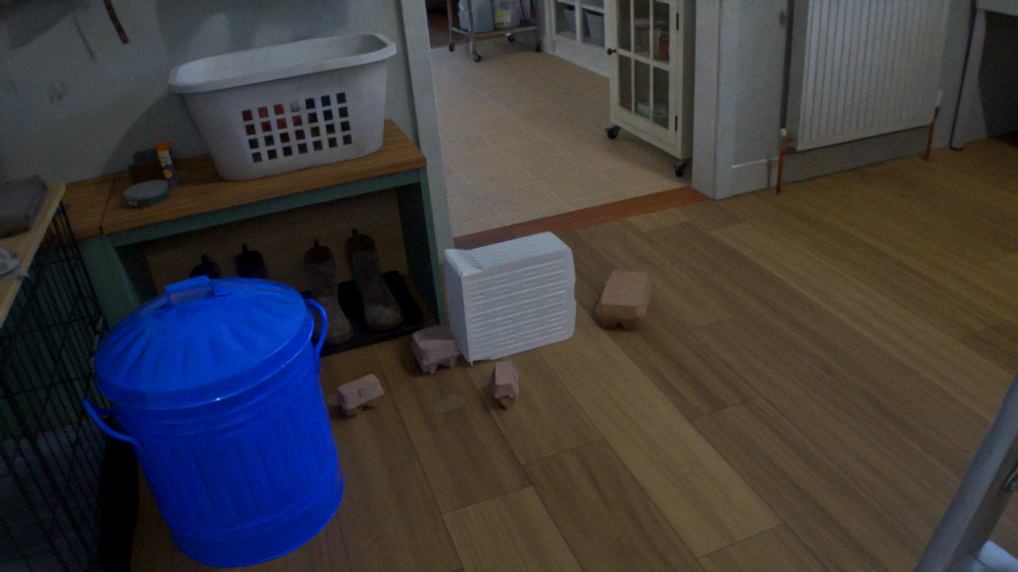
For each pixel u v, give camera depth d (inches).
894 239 84.96
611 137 123.00
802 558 47.36
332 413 65.28
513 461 58.13
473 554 50.32
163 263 77.04
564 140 124.95
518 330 69.99
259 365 45.00
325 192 66.06
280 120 66.36
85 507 53.39
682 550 49.02
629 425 60.68
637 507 52.80
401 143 71.27
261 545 50.25
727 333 71.05
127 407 45.06
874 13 90.49
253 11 70.63
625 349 70.20
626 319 72.11
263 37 71.98
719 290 78.17
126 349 45.45
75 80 67.67
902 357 65.15
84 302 56.32
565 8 175.89
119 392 43.98
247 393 45.28
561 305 70.71
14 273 41.42
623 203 99.62
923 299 73.18
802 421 59.09
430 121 80.78
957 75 105.04
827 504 51.17
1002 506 32.38
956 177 99.57
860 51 91.96
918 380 62.09
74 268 55.39
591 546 50.07
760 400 61.90
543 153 120.05
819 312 72.82
